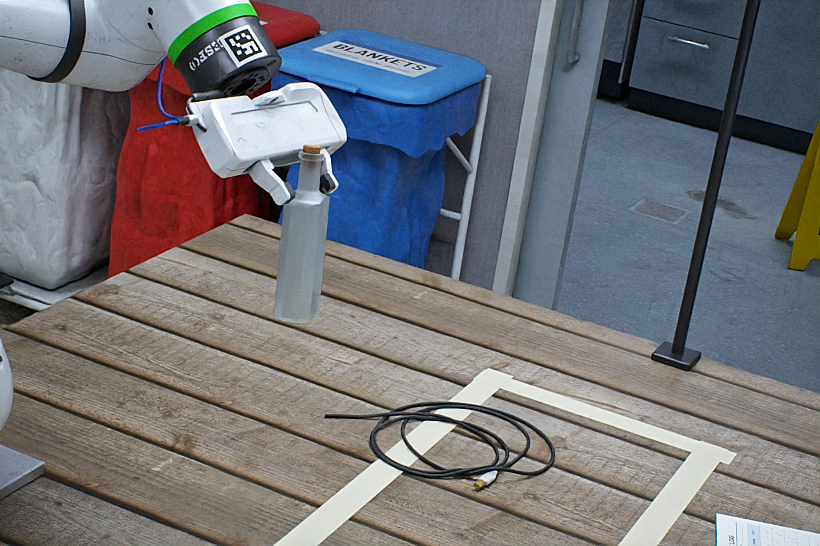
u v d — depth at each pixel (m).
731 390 2.496
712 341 4.992
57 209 4.261
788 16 6.763
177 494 2.001
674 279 5.418
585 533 2.051
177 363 2.322
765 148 6.944
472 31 4.116
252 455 2.114
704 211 2.476
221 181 4.091
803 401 2.496
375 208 3.875
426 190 4.037
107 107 4.357
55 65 1.834
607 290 5.250
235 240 2.768
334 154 3.890
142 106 4.076
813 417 2.449
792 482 2.251
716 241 5.809
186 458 2.083
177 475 2.042
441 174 4.068
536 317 2.647
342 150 3.865
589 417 2.345
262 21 4.061
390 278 2.710
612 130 6.874
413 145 3.762
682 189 6.289
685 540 2.069
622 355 2.558
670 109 7.138
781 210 6.223
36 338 2.332
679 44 6.990
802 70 6.798
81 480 2.000
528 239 4.269
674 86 7.050
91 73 1.866
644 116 7.133
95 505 1.953
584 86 4.088
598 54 4.050
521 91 4.104
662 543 2.055
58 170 4.231
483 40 4.110
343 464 2.125
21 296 4.339
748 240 5.865
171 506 1.975
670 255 5.618
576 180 4.173
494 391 2.380
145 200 4.120
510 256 4.234
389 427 2.235
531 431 2.282
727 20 6.875
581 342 2.581
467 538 2.001
